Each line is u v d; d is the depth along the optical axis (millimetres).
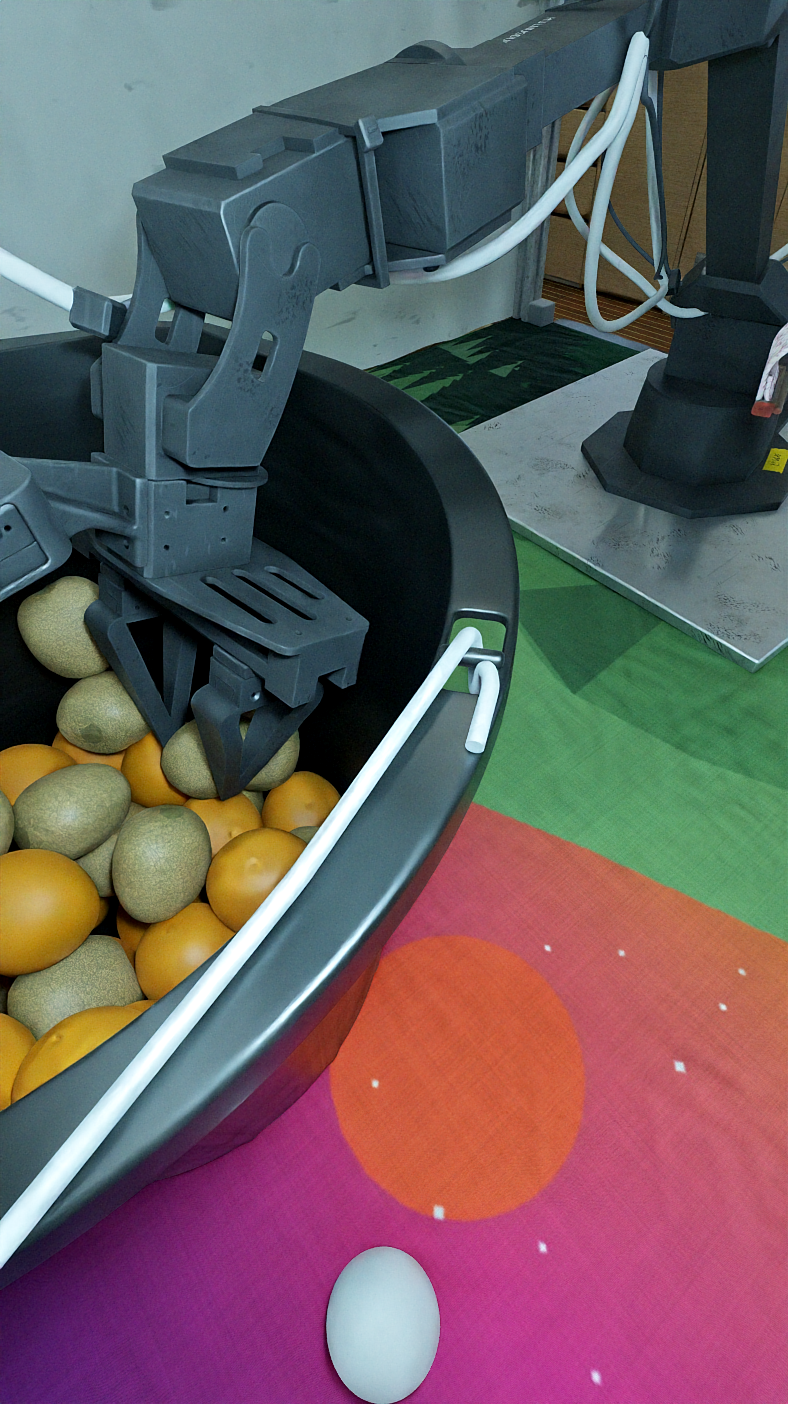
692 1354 253
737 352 561
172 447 198
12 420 284
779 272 502
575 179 276
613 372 809
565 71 244
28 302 609
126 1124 84
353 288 807
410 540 213
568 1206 285
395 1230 282
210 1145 224
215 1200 292
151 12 548
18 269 194
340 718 343
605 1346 256
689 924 364
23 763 307
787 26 290
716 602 519
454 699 130
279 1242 282
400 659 245
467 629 134
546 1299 265
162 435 200
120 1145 83
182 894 277
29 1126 85
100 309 204
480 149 200
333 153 188
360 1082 320
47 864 251
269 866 273
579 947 358
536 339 924
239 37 593
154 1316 268
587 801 419
